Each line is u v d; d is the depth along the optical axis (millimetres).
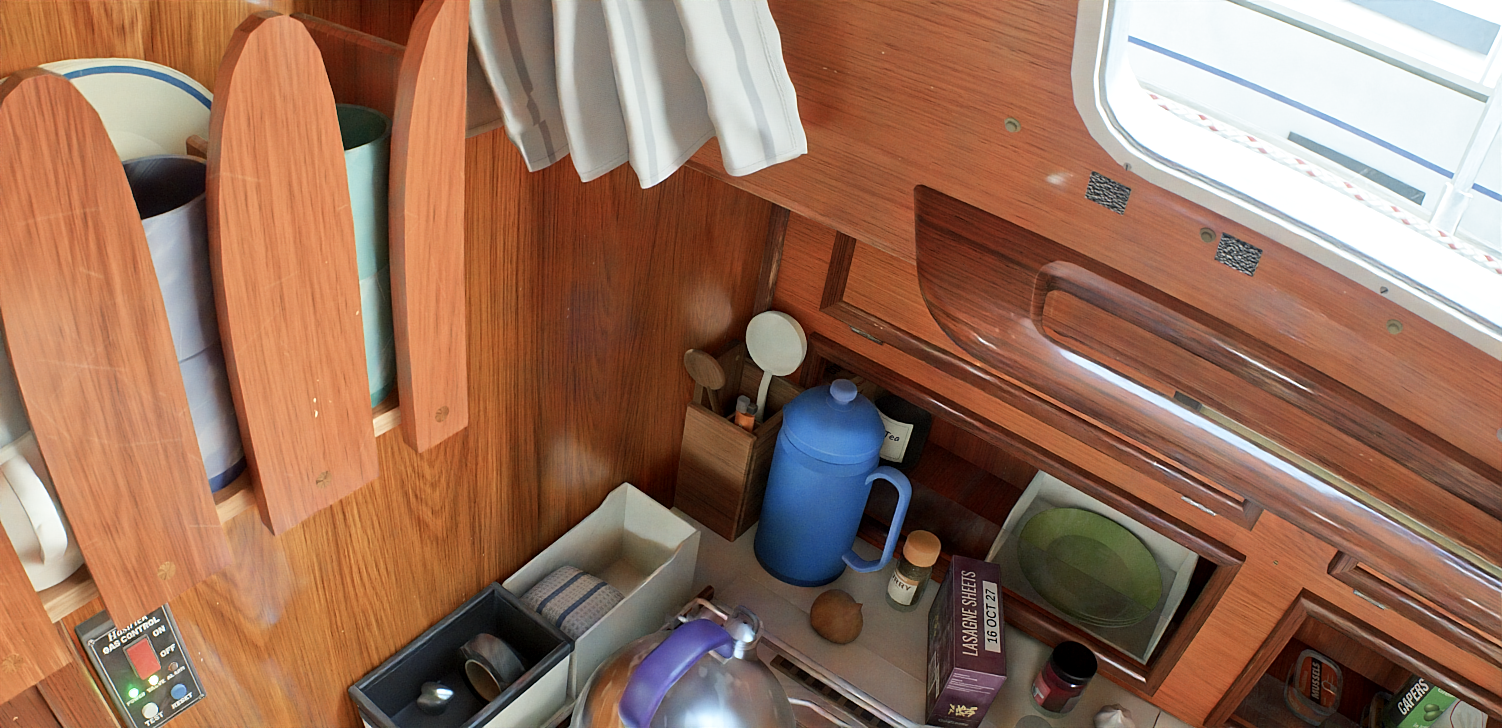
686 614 1008
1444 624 726
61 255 264
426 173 402
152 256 316
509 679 804
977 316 535
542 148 503
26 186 242
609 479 1009
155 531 349
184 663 563
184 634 573
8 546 284
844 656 1017
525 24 456
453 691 839
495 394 775
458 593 857
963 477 1297
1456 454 434
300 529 641
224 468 393
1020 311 532
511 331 755
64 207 257
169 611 536
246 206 327
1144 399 490
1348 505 436
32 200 245
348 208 373
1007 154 516
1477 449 425
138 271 295
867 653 1025
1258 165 427
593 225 783
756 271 1076
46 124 239
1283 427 541
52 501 314
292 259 359
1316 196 412
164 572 361
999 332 527
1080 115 448
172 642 546
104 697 512
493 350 747
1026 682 1018
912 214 625
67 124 245
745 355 1124
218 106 302
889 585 1086
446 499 780
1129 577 1142
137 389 316
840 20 508
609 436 967
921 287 565
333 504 661
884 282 986
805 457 990
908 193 608
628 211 815
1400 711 914
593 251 800
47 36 336
